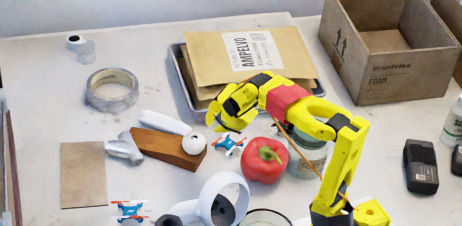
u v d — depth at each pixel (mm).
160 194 1240
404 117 1475
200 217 1139
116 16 1585
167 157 1286
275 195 1262
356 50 1451
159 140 1311
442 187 1340
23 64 1458
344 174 1046
